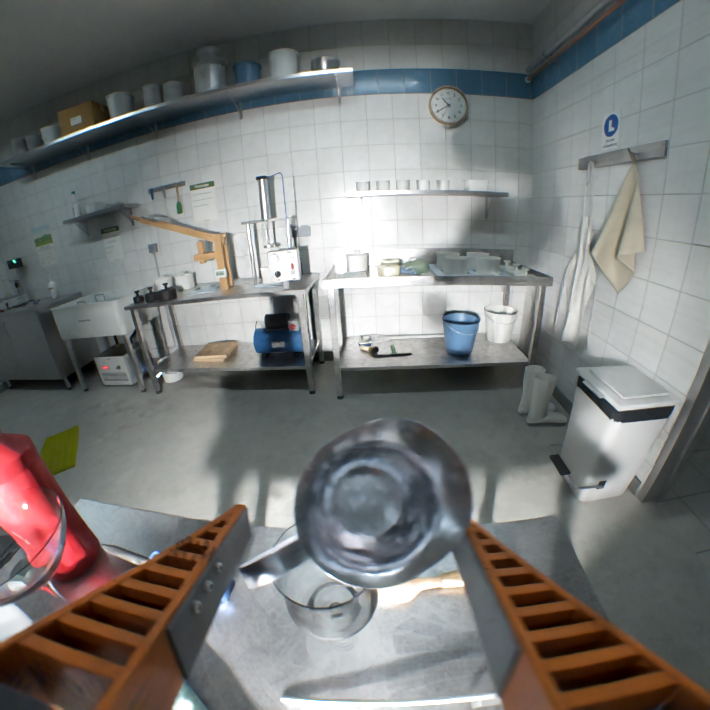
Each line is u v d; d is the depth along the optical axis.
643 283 1.218
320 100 2.037
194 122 2.108
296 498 0.117
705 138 0.775
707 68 0.694
